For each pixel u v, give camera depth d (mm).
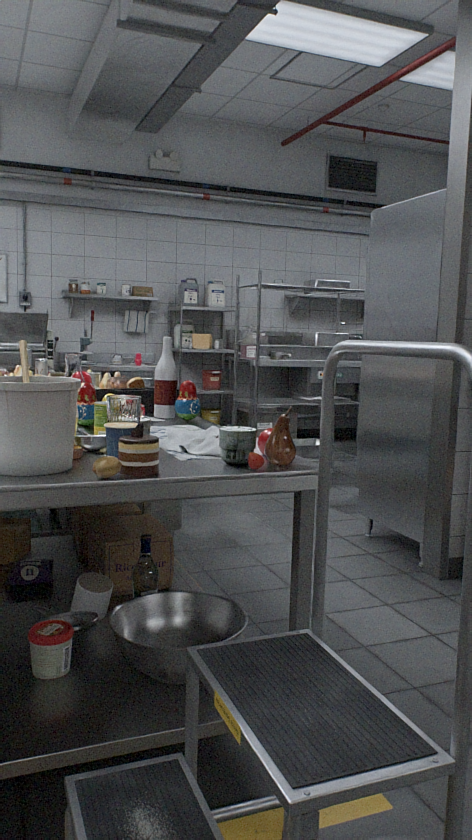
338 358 1290
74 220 6243
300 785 901
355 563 3294
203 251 6735
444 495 3053
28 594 2227
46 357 5853
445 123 6485
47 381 1515
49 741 1433
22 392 1317
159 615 1888
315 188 7100
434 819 1543
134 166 6383
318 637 1381
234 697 1116
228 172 6730
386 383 3466
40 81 5699
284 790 895
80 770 1679
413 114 6254
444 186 7688
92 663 1776
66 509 3178
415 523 3257
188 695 1293
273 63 5184
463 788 983
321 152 7075
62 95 6022
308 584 1562
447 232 3001
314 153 7047
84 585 2009
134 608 1844
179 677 1615
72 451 1435
